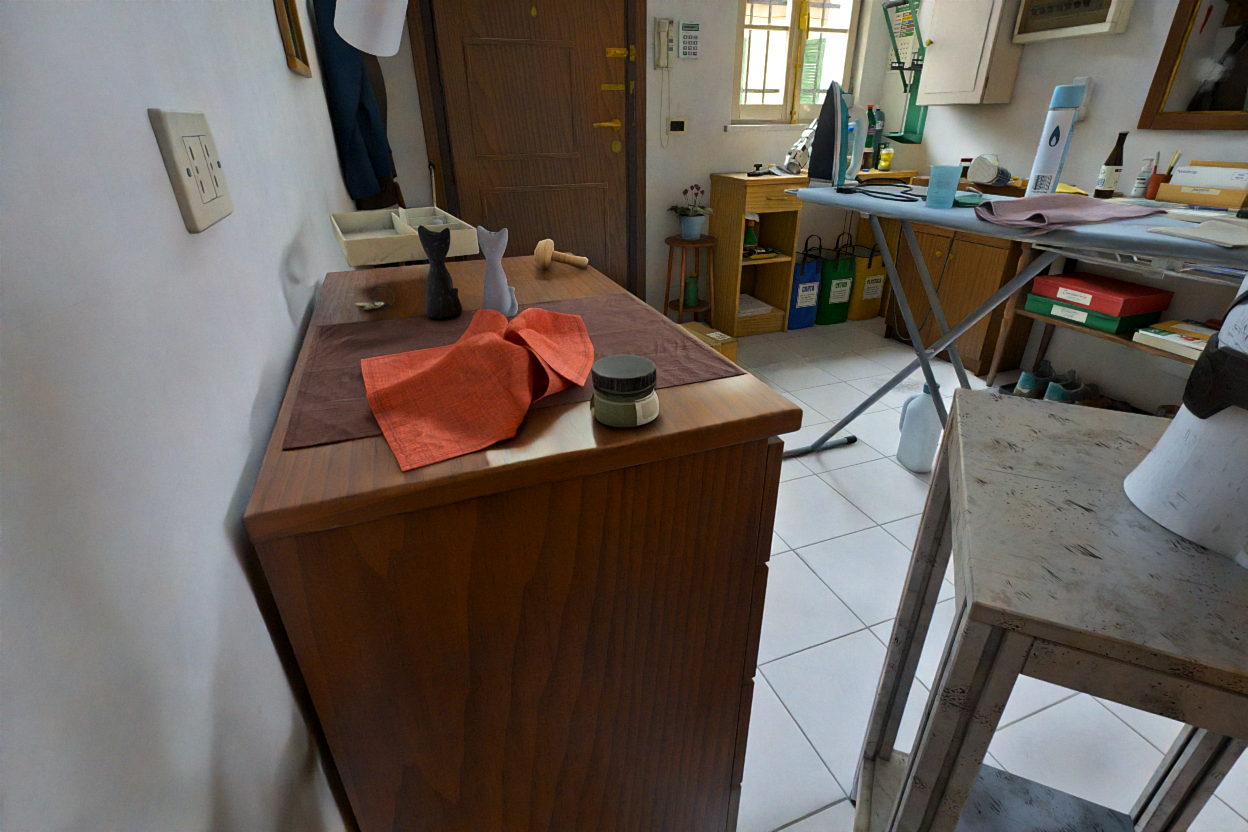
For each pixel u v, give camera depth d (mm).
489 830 623
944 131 2987
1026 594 403
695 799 745
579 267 1004
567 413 518
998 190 2464
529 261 1080
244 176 612
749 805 1037
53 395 235
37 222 245
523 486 451
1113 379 2448
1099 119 2337
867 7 3115
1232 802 1033
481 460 447
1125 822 773
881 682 894
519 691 553
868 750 961
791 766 1098
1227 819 1009
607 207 3013
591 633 555
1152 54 2145
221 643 350
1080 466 549
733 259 3078
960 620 434
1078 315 2246
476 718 547
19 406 214
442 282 744
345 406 532
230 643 363
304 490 413
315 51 1762
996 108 2717
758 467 542
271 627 444
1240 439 423
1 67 239
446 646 499
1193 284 2146
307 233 969
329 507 402
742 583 603
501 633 515
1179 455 463
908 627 833
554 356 590
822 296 3359
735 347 2724
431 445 466
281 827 392
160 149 392
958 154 2936
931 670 1286
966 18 2581
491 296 748
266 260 643
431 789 566
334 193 1556
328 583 435
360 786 531
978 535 460
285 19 1067
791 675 1278
